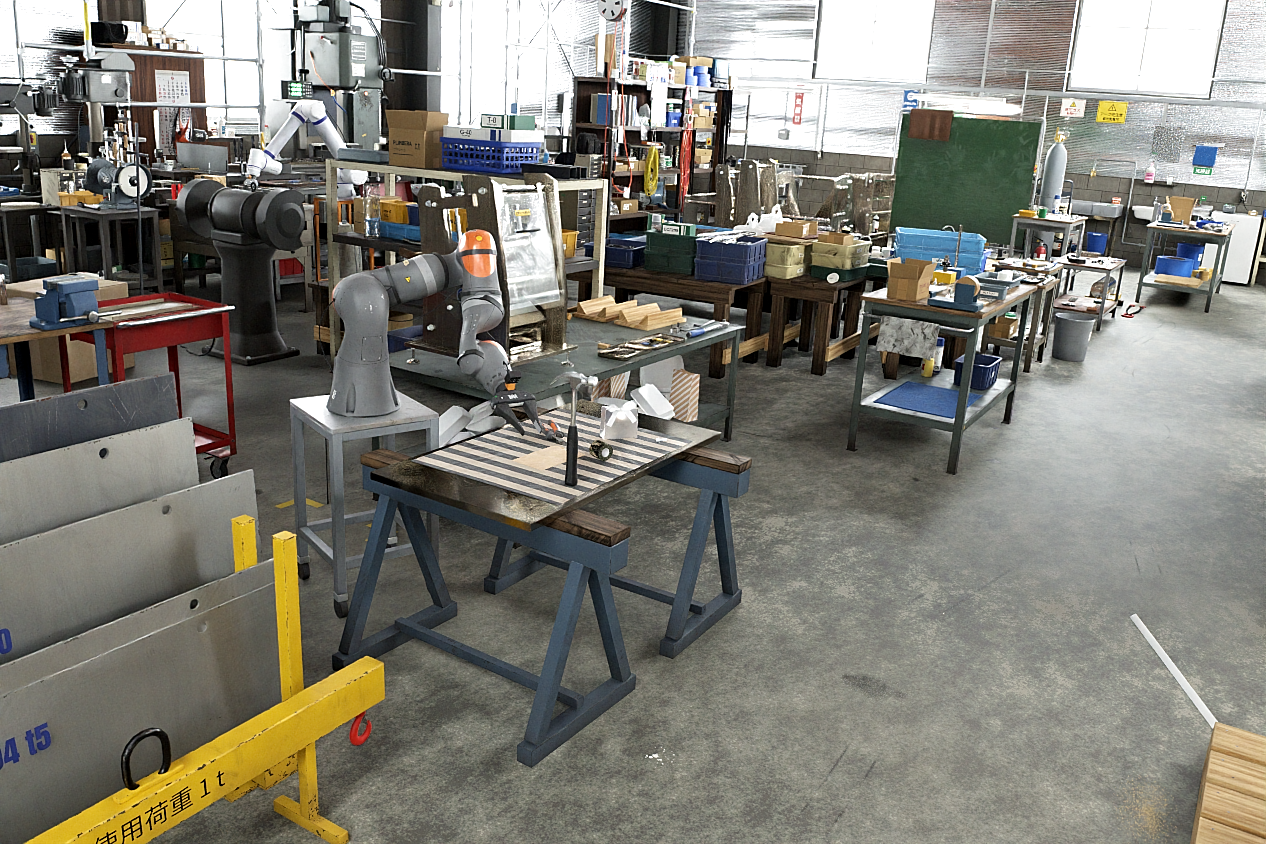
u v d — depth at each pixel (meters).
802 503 4.654
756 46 16.335
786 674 3.218
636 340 4.788
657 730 2.887
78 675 2.190
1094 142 13.989
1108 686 3.244
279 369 6.339
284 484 4.509
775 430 5.707
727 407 5.418
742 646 3.373
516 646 3.289
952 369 6.897
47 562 2.248
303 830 2.402
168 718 2.398
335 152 8.119
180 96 9.522
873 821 2.555
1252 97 12.857
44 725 2.137
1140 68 13.532
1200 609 3.816
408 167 5.629
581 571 2.703
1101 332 9.154
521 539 2.813
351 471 4.713
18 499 2.324
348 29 9.937
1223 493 5.110
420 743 2.762
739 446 5.397
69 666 2.175
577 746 2.793
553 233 4.156
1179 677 3.299
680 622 3.272
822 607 3.674
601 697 2.940
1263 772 2.599
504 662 3.033
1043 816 2.603
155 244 7.259
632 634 3.409
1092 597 3.870
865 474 5.084
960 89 14.771
